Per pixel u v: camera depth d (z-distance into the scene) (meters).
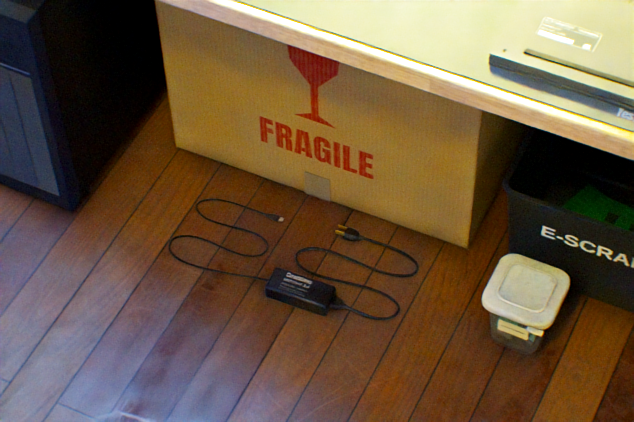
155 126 2.678
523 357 2.359
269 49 2.331
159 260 2.489
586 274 2.376
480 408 2.301
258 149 2.540
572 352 2.364
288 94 2.392
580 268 2.371
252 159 2.569
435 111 2.268
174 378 2.343
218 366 2.356
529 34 1.680
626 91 1.623
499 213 2.542
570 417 2.290
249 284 2.455
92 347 2.382
